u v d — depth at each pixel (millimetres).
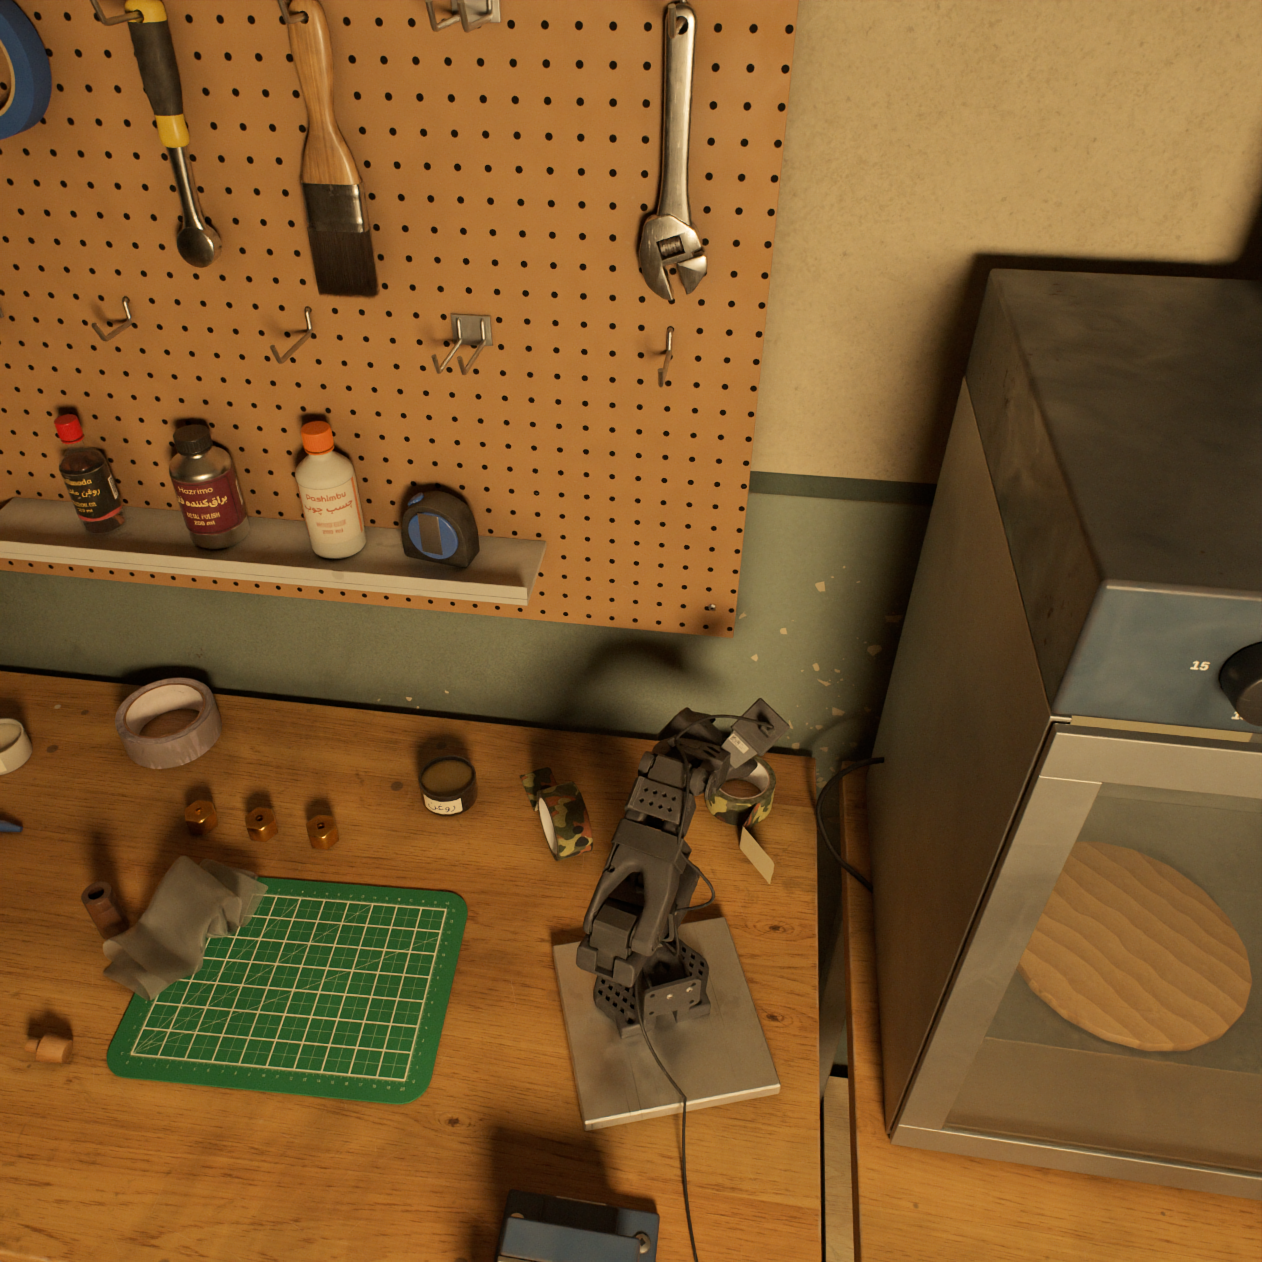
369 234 864
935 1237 814
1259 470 565
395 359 954
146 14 770
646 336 901
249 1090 911
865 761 1063
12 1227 829
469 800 1143
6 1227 829
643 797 845
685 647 1154
